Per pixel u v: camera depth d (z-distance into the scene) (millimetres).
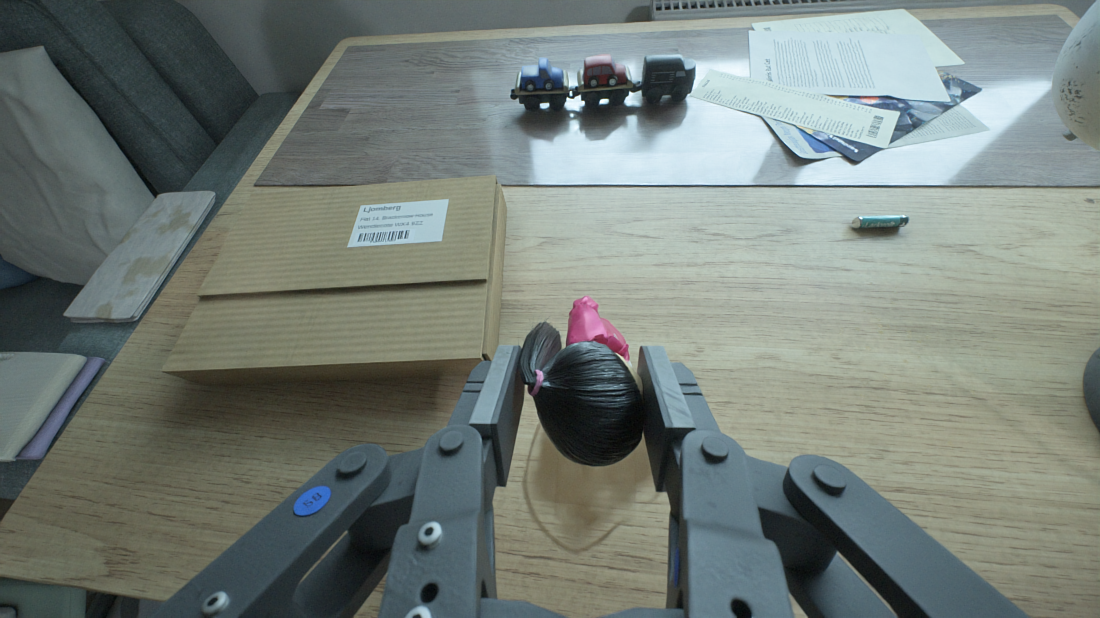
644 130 411
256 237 324
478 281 285
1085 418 238
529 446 258
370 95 493
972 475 228
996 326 272
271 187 419
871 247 315
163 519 254
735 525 57
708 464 68
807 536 64
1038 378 252
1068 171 335
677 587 56
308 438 274
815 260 313
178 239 568
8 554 251
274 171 430
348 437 272
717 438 72
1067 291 281
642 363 107
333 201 339
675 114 421
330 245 312
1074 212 315
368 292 289
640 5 643
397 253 302
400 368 270
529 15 671
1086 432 234
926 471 231
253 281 300
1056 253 298
